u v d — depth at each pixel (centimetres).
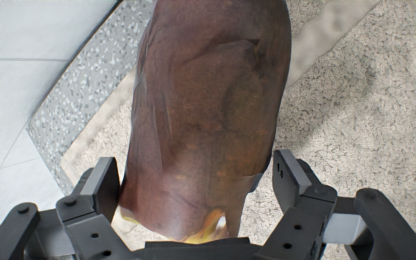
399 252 7.7
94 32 22.0
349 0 14.4
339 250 16.3
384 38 14.1
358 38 14.6
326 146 16.0
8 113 22.2
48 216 11.0
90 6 19.1
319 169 16.2
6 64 17.6
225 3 11.0
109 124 20.4
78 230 8.7
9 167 29.8
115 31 19.9
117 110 20.1
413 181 14.4
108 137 20.6
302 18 15.5
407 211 14.7
